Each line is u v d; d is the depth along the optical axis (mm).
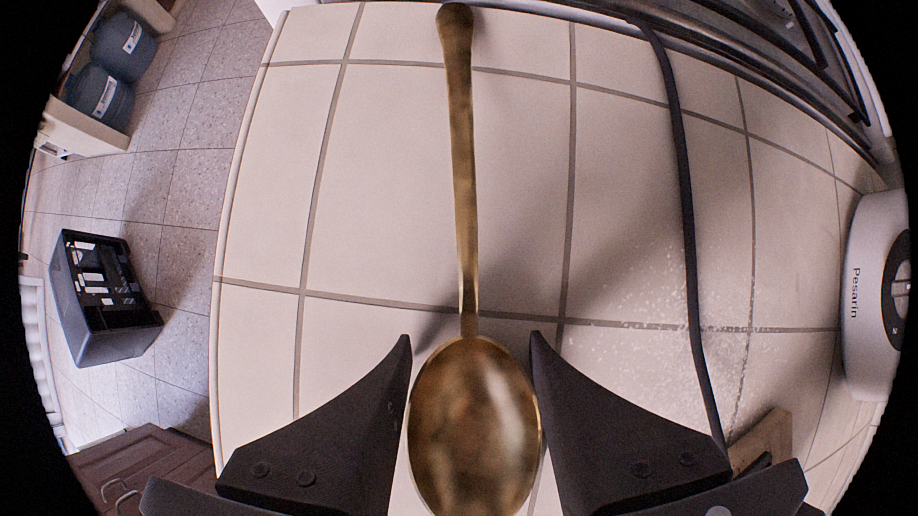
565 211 144
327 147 143
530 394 121
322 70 145
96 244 840
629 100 149
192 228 1020
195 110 1049
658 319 142
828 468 139
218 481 56
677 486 54
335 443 71
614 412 79
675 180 147
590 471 63
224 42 1073
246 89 1060
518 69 148
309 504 55
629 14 155
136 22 842
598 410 81
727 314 144
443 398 131
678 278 144
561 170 145
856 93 149
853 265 131
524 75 148
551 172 145
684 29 153
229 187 140
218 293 137
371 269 140
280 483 58
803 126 155
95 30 584
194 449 812
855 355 122
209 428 973
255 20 1083
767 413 141
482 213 143
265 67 145
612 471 61
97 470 423
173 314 996
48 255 968
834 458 140
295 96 144
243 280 138
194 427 969
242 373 135
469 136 120
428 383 124
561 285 142
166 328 991
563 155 146
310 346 137
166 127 1041
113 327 828
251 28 1080
